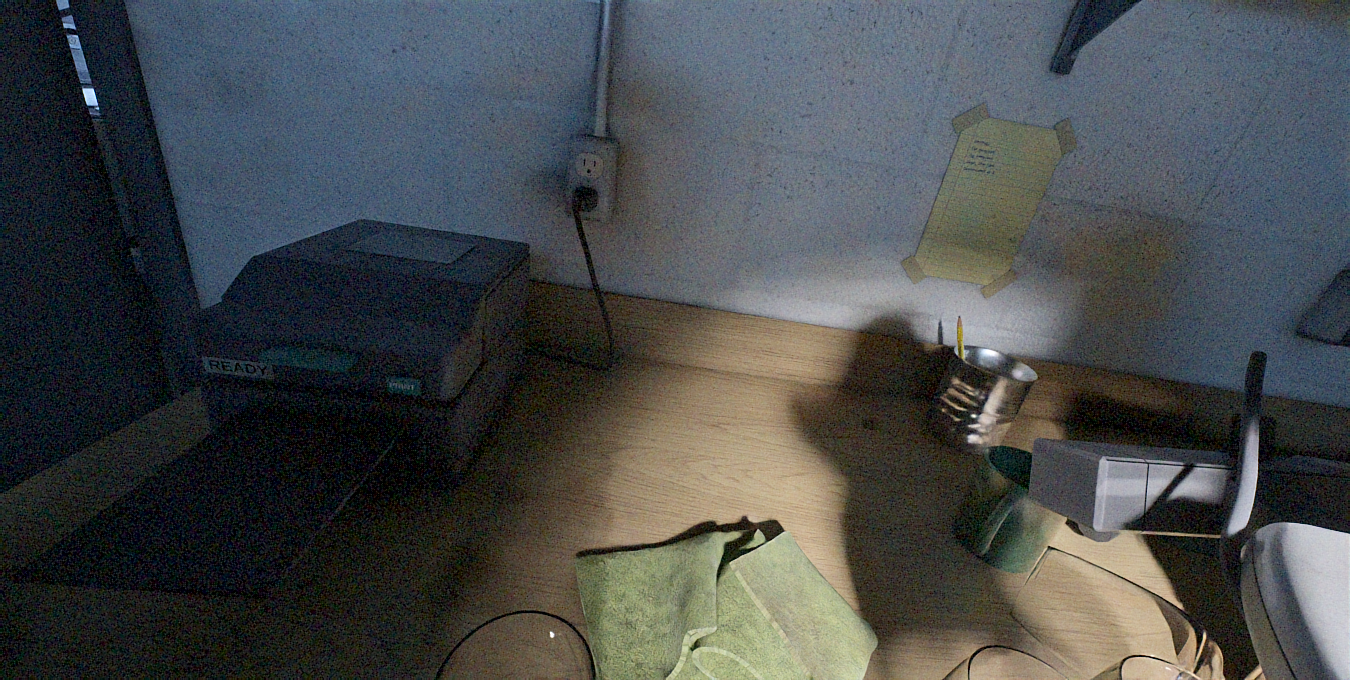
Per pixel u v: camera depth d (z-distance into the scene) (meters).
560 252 0.691
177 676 0.286
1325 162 0.639
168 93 0.610
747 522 0.474
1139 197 0.658
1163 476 0.166
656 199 0.661
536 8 0.572
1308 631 0.106
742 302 0.721
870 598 0.417
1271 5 0.569
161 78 0.603
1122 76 0.599
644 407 0.628
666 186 0.654
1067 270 0.700
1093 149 0.633
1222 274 0.701
